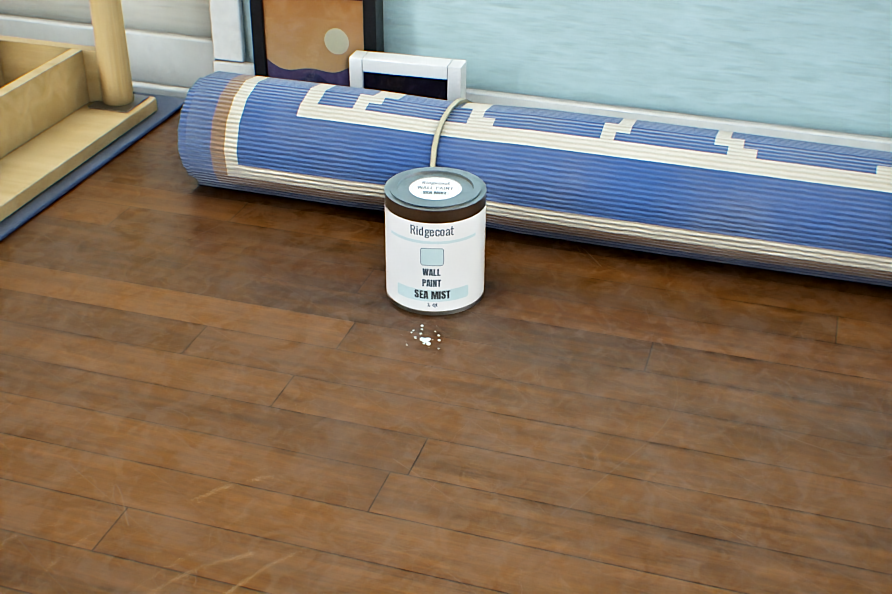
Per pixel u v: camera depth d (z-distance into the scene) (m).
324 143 1.468
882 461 1.096
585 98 1.596
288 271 1.393
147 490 1.055
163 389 1.187
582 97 1.597
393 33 1.635
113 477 1.070
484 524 1.019
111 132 1.683
